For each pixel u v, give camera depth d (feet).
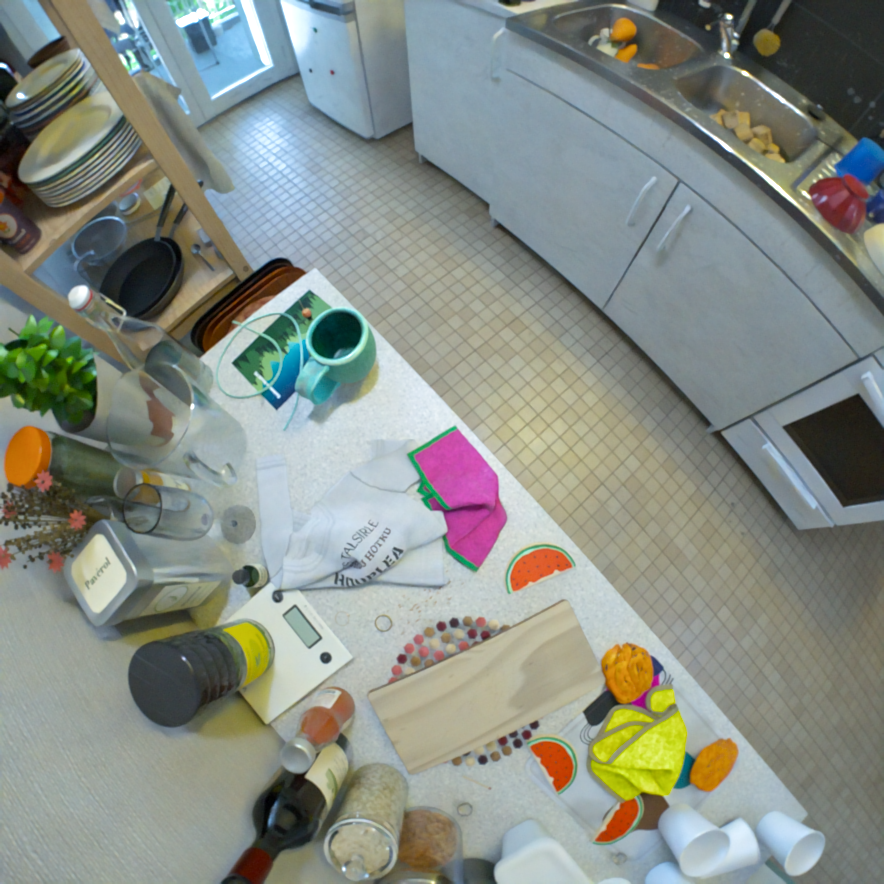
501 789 1.569
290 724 1.645
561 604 1.674
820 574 4.079
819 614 3.963
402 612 1.769
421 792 1.570
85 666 1.028
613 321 4.850
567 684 1.593
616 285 4.107
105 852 0.618
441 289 4.959
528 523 1.853
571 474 4.423
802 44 2.014
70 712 0.854
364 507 1.854
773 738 3.633
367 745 1.626
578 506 4.347
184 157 3.767
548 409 4.591
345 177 5.469
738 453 4.221
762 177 2.037
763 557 4.159
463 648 1.682
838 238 1.929
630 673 1.629
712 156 2.255
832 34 1.761
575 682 1.595
